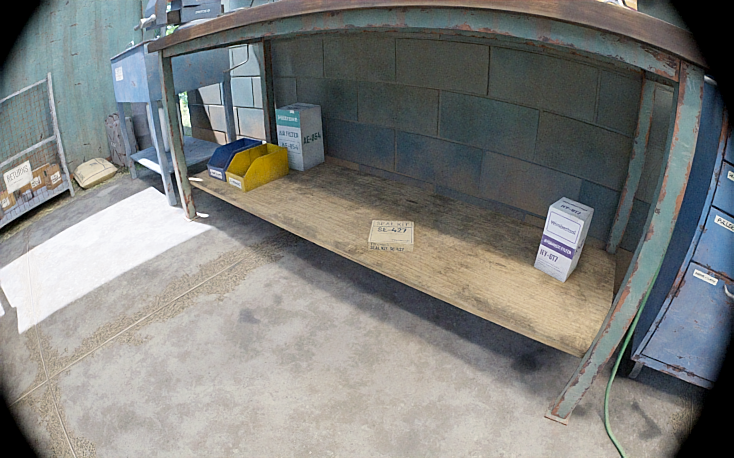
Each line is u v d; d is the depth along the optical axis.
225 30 0.888
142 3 2.351
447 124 1.317
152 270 1.301
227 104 1.879
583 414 0.702
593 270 0.920
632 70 0.713
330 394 0.850
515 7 0.411
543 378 0.834
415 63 1.276
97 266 1.314
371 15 0.618
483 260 0.996
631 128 0.849
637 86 0.772
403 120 1.435
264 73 1.716
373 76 1.428
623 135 0.880
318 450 0.706
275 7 0.697
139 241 1.496
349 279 1.260
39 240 1.519
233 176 1.438
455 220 1.197
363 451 0.704
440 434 0.731
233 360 0.938
